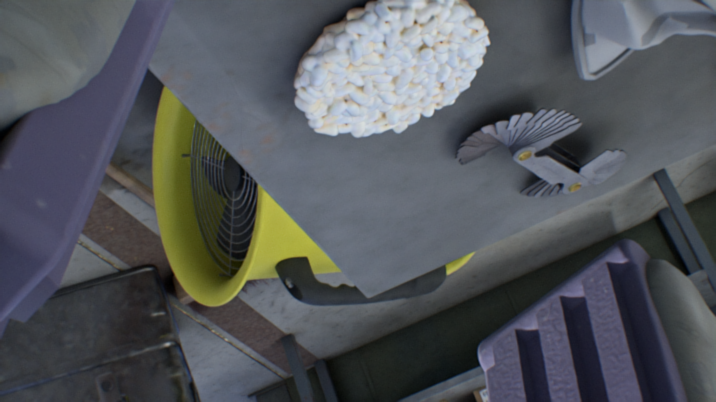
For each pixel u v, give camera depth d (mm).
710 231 2951
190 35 349
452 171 489
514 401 79
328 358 3117
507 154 492
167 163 1736
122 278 2274
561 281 3020
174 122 1716
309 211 477
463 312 3069
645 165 552
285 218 1504
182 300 2328
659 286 77
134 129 1867
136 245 2208
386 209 500
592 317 78
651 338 73
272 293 2618
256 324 2744
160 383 2165
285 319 2777
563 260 3041
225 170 1637
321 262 1603
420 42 372
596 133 503
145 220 2137
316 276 2616
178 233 1714
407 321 3070
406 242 537
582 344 78
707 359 73
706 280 2632
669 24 397
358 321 2950
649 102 494
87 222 2072
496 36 407
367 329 3022
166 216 1729
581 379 75
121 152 1913
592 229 2935
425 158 470
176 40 349
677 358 72
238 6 345
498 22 400
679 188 2891
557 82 451
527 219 561
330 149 438
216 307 2403
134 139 1892
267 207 1483
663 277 78
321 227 494
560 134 459
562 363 77
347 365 3109
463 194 512
